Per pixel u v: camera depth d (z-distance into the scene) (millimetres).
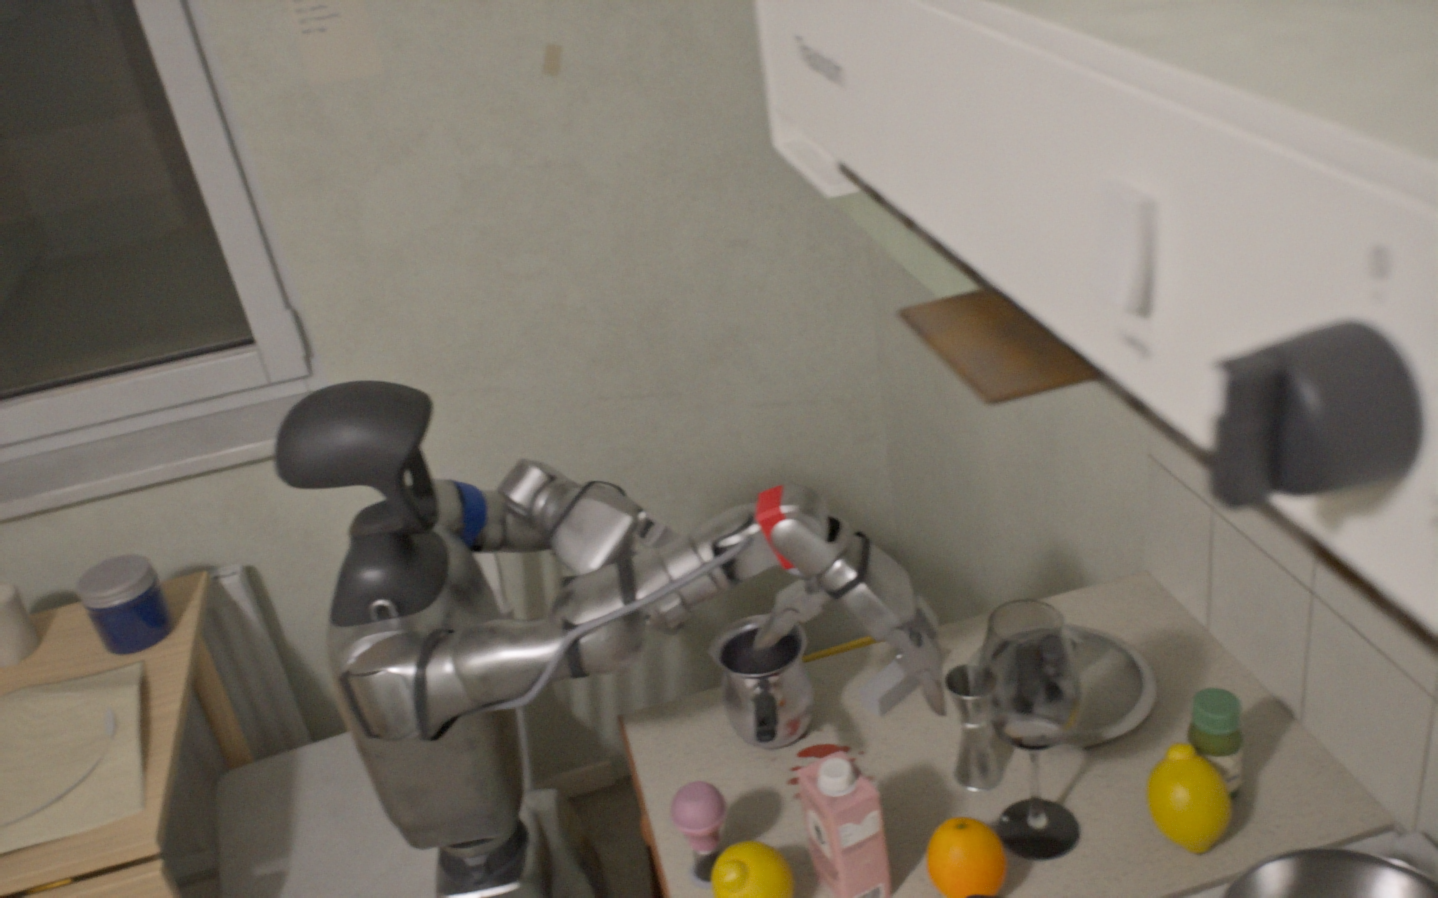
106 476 2022
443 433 2148
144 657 1873
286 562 2186
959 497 2030
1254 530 1203
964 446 1946
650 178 2038
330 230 1957
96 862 1536
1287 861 967
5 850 1543
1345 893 976
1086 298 378
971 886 1052
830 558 1060
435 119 1921
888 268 2093
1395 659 1045
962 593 2142
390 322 2042
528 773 1750
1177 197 317
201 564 2151
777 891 1064
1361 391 248
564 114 1962
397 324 2046
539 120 1957
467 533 1359
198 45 1912
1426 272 240
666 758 1289
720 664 1237
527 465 1236
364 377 2072
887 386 2264
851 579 1057
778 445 2314
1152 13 352
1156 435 1339
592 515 1198
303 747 2086
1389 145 243
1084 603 1406
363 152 1918
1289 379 252
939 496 2129
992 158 418
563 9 1895
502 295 2065
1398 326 252
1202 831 1073
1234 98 285
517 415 2165
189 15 1892
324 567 2207
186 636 1903
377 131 1909
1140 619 1370
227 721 2109
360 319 2029
